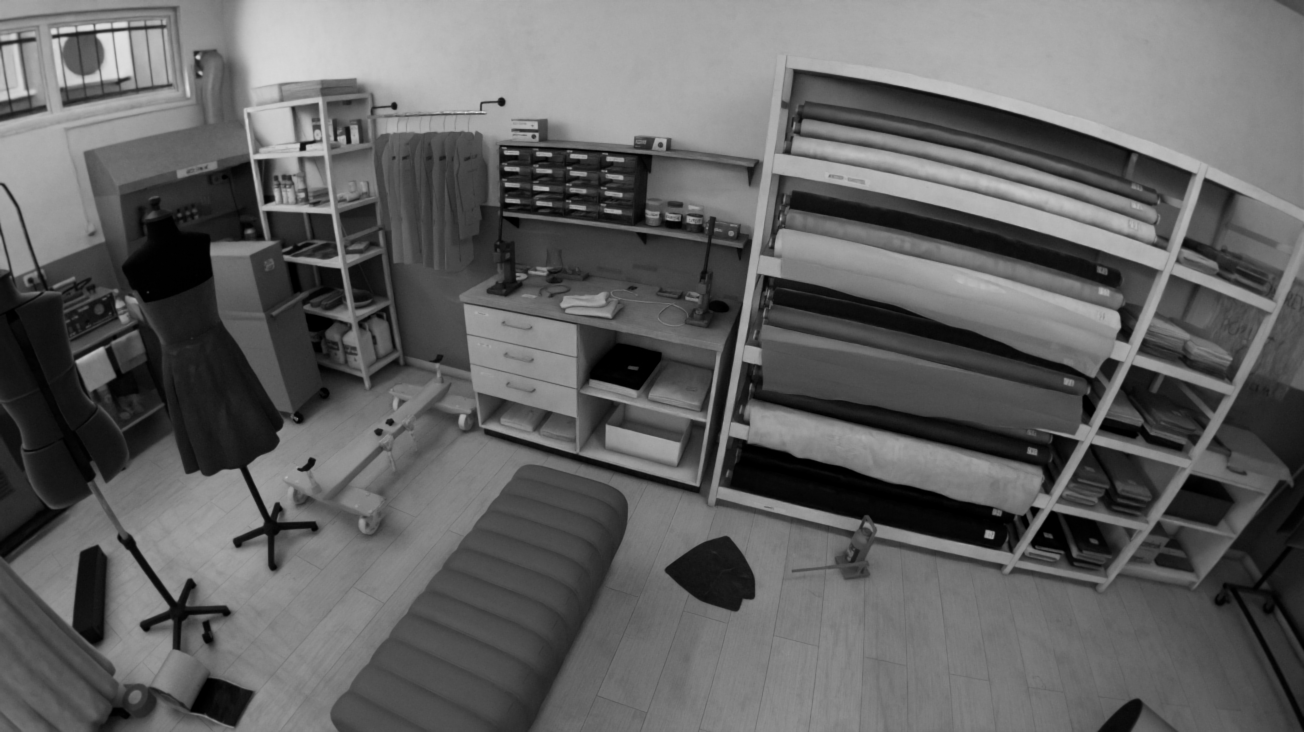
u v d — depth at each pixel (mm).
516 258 2858
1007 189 1476
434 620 1404
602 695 1678
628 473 2718
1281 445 1741
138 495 2174
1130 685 1565
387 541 2193
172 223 1341
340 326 3218
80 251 2218
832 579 2172
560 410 2582
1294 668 1397
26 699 862
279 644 1662
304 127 2869
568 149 2297
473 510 2418
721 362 2256
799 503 2439
